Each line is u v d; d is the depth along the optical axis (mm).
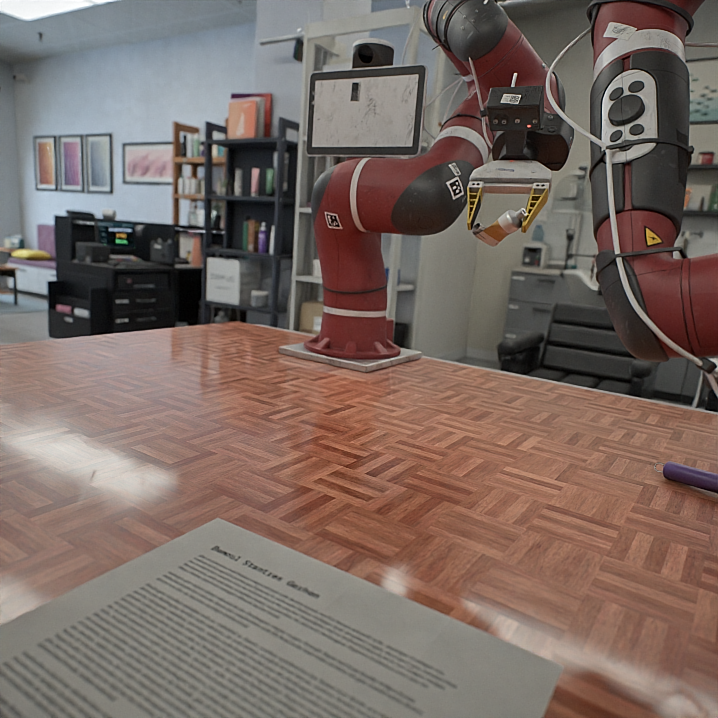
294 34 3378
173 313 4307
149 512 512
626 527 552
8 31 6490
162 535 476
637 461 734
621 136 551
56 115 7489
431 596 420
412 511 551
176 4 5301
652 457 754
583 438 810
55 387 867
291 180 3516
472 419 861
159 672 331
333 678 335
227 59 5842
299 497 563
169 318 4285
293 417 807
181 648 350
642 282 491
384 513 543
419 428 800
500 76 839
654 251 493
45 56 7375
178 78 6241
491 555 483
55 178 7640
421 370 1169
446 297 5056
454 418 859
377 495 580
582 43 4766
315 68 3218
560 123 799
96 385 893
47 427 701
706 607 433
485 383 1097
